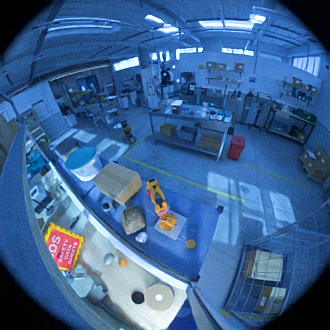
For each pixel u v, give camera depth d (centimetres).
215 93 321.3
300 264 60.6
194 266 44.5
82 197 78.2
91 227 66.0
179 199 75.5
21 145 24.9
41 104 313.2
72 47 253.9
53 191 89.7
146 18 240.2
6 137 21.5
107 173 76.8
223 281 83.5
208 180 195.8
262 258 70.7
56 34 151.4
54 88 554.3
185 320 51.0
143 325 23.0
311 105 185.3
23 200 9.5
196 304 16.7
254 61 224.5
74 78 654.2
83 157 86.0
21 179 12.7
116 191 65.1
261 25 168.3
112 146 303.5
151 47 595.0
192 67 332.3
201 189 183.7
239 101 285.2
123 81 941.4
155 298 32.5
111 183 69.9
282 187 159.9
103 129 401.1
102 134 369.2
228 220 139.5
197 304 16.3
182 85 337.8
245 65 246.9
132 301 33.3
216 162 227.1
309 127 210.9
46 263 5.2
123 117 473.3
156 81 480.6
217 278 87.6
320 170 127.3
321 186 132.2
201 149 231.3
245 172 199.4
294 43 174.6
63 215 71.2
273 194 154.4
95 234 62.5
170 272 46.3
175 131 284.1
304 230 40.7
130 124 404.6
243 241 114.0
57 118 401.3
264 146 254.6
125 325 21.2
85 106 425.0
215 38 435.9
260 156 228.1
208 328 6.4
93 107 330.7
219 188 181.0
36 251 5.3
